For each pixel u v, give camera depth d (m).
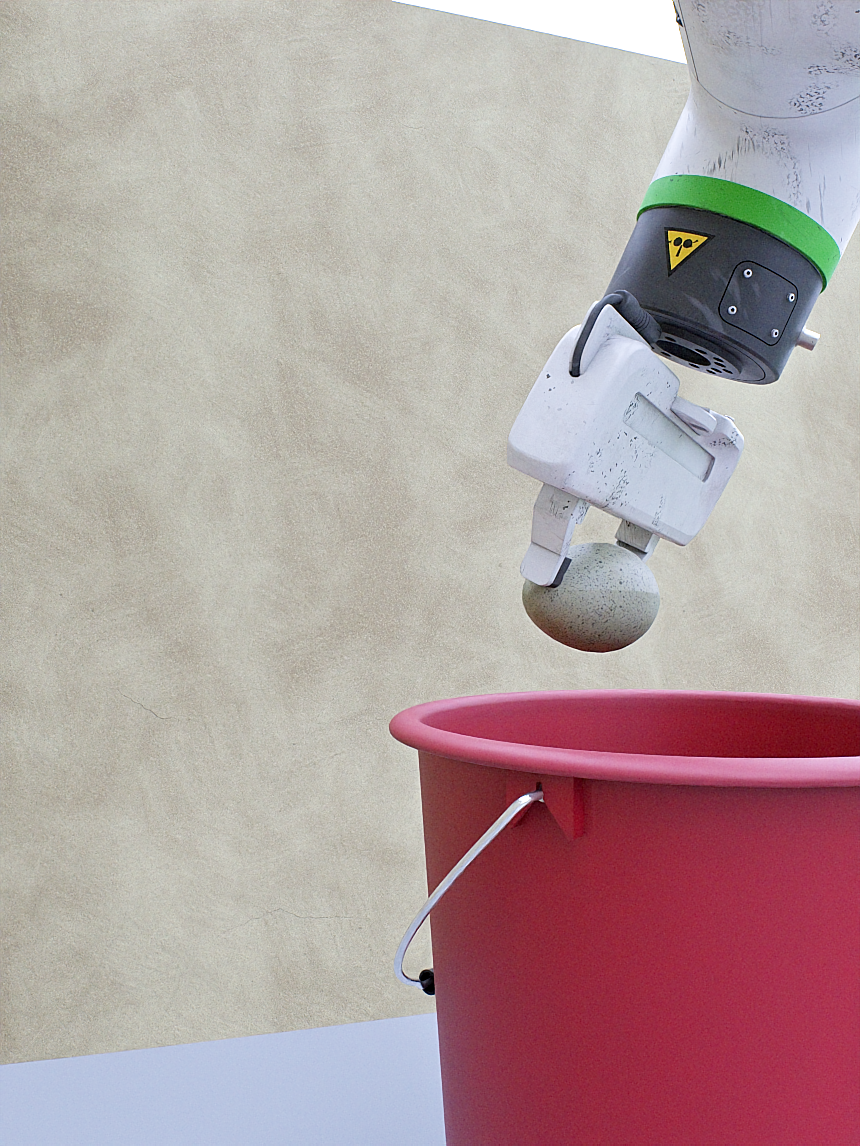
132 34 2.264
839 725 0.514
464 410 2.491
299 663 2.322
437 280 2.484
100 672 2.176
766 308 0.406
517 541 2.520
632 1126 0.326
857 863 0.315
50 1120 0.636
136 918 2.174
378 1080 0.700
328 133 2.409
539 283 2.578
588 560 0.446
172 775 2.215
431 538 2.445
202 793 2.235
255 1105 0.662
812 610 2.812
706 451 0.496
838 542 2.855
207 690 2.250
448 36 2.528
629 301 0.380
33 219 2.174
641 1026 0.324
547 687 2.528
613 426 0.389
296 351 2.357
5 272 2.150
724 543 2.725
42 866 2.116
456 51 2.534
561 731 0.572
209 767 2.243
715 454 0.503
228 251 2.315
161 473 2.240
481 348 2.514
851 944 0.316
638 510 0.450
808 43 0.312
